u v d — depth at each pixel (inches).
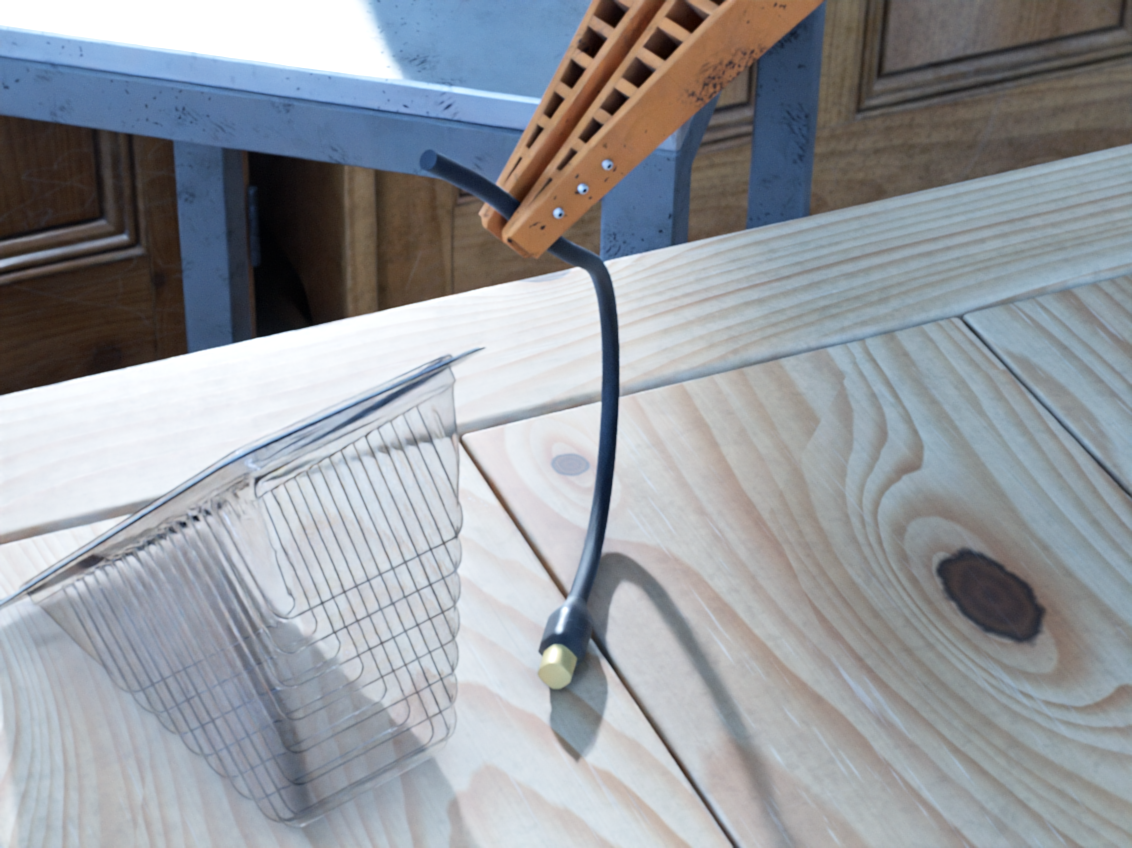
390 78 48.05
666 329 38.06
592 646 32.94
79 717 31.82
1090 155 41.82
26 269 79.67
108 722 31.77
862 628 33.30
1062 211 40.58
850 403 36.82
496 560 34.15
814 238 39.90
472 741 31.63
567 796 30.97
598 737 31.72
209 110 49.28
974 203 40.70
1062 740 31.84
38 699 32.04
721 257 39.47
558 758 31.44
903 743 31.75
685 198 48.90
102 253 80.38
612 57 30.60
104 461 35.54
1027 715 32.16
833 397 36.92
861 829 30.67
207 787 30.98
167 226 80.57
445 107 48.05
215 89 49.06
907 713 32.15
